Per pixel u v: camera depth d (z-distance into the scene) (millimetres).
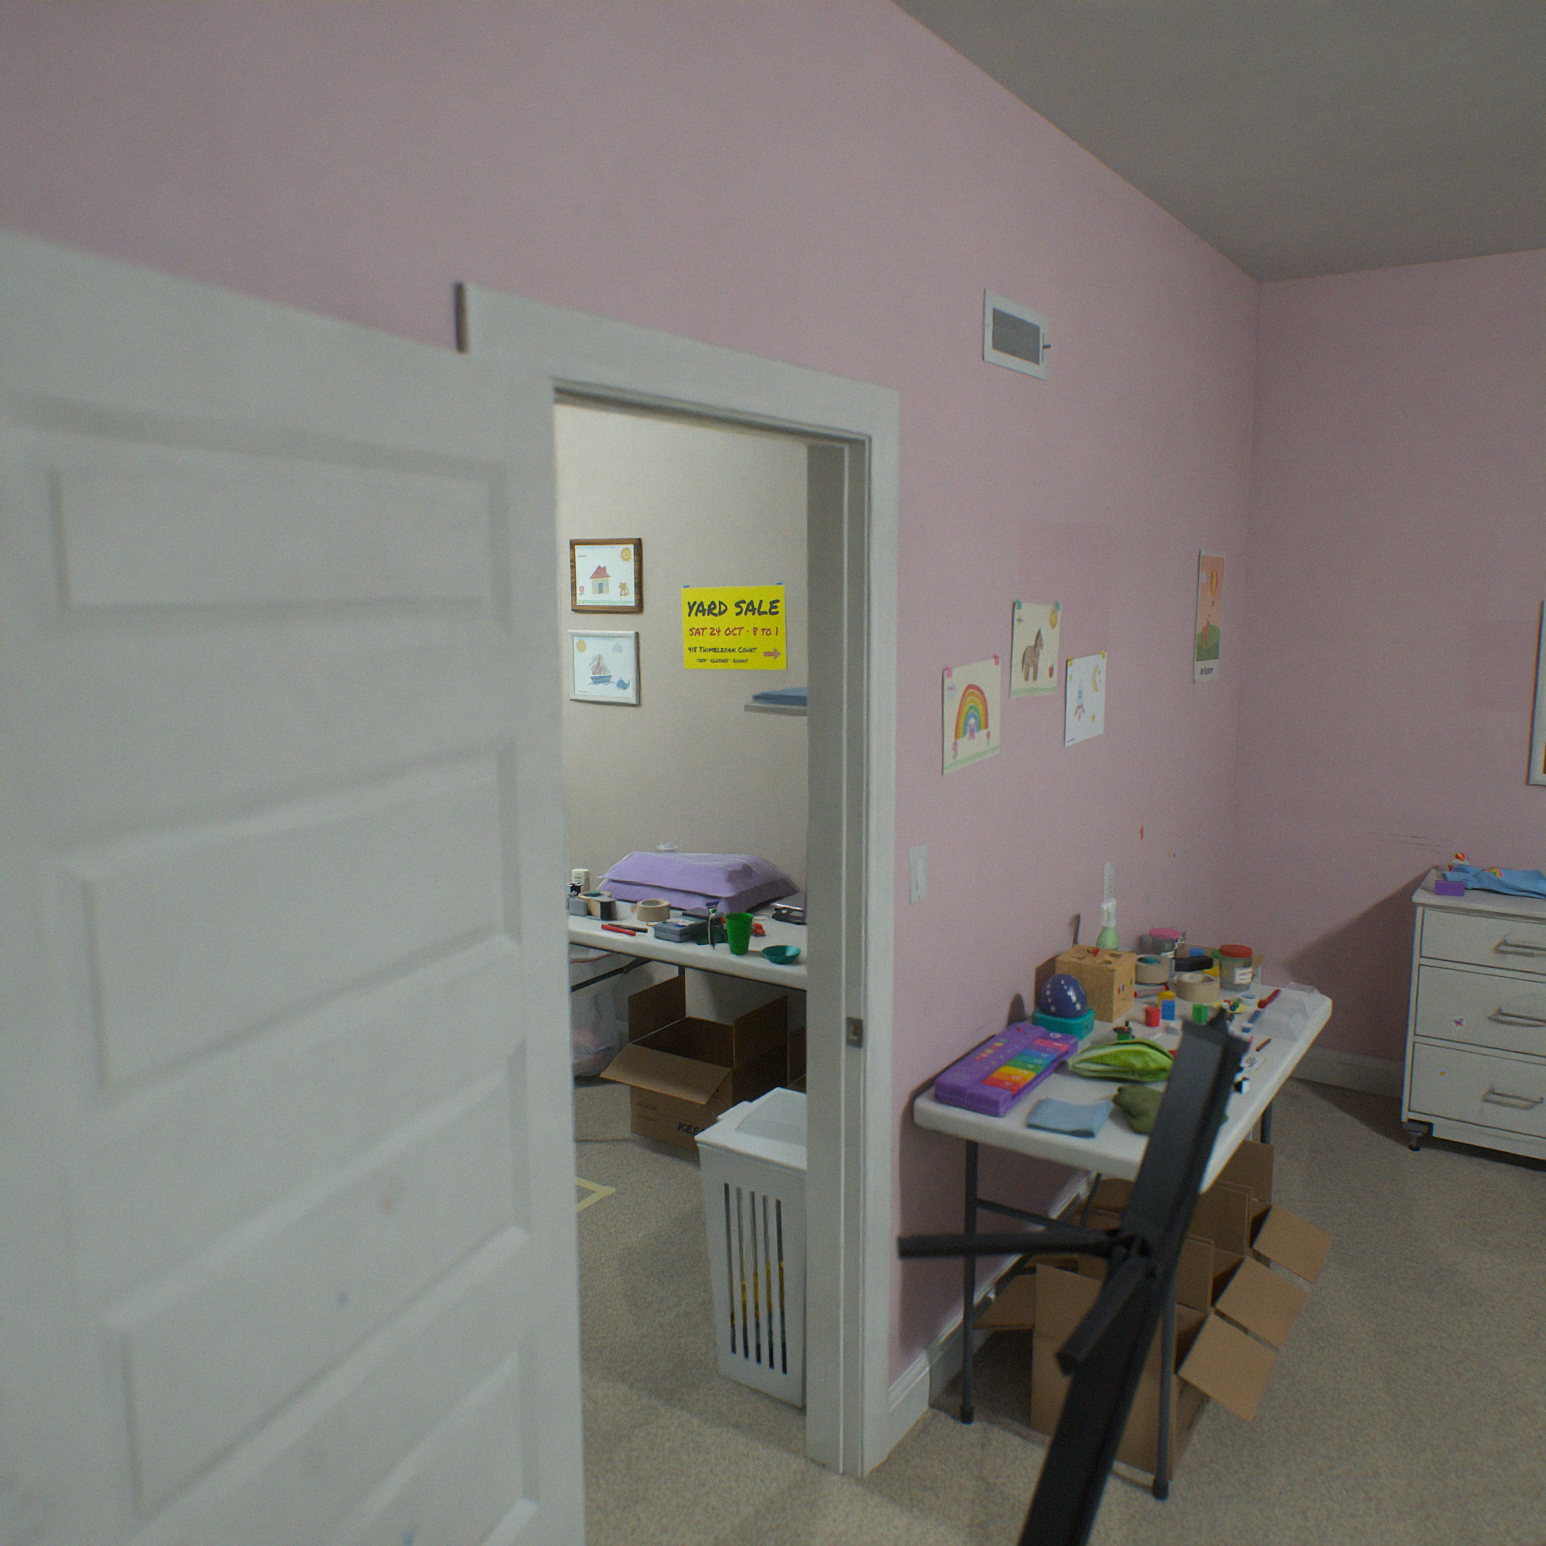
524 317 1565
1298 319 4363
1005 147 2675
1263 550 4516
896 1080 2593
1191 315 3811
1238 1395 2538
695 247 1853
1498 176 3240
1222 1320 2742
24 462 932
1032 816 3084
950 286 2519
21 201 1094
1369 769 4414
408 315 1440
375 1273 1338
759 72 1948
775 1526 2461
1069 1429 1839
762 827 4433
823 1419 2622
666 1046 4337
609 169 1691
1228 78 2600
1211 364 4019
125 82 1159
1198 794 4278
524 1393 1634
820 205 2115
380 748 1299
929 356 2470
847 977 2458
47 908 964
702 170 1852
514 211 1559
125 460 1009
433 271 1464
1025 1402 2829
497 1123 1537
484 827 1481
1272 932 4660
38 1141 959
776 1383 2840
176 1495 1113
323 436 1200
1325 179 3262
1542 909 3794
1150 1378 2577
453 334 1495
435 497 1370
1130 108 2765
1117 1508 2506
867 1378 2566
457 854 1434
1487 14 2307
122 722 1009
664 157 1781
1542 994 3812
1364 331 4257
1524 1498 2531
